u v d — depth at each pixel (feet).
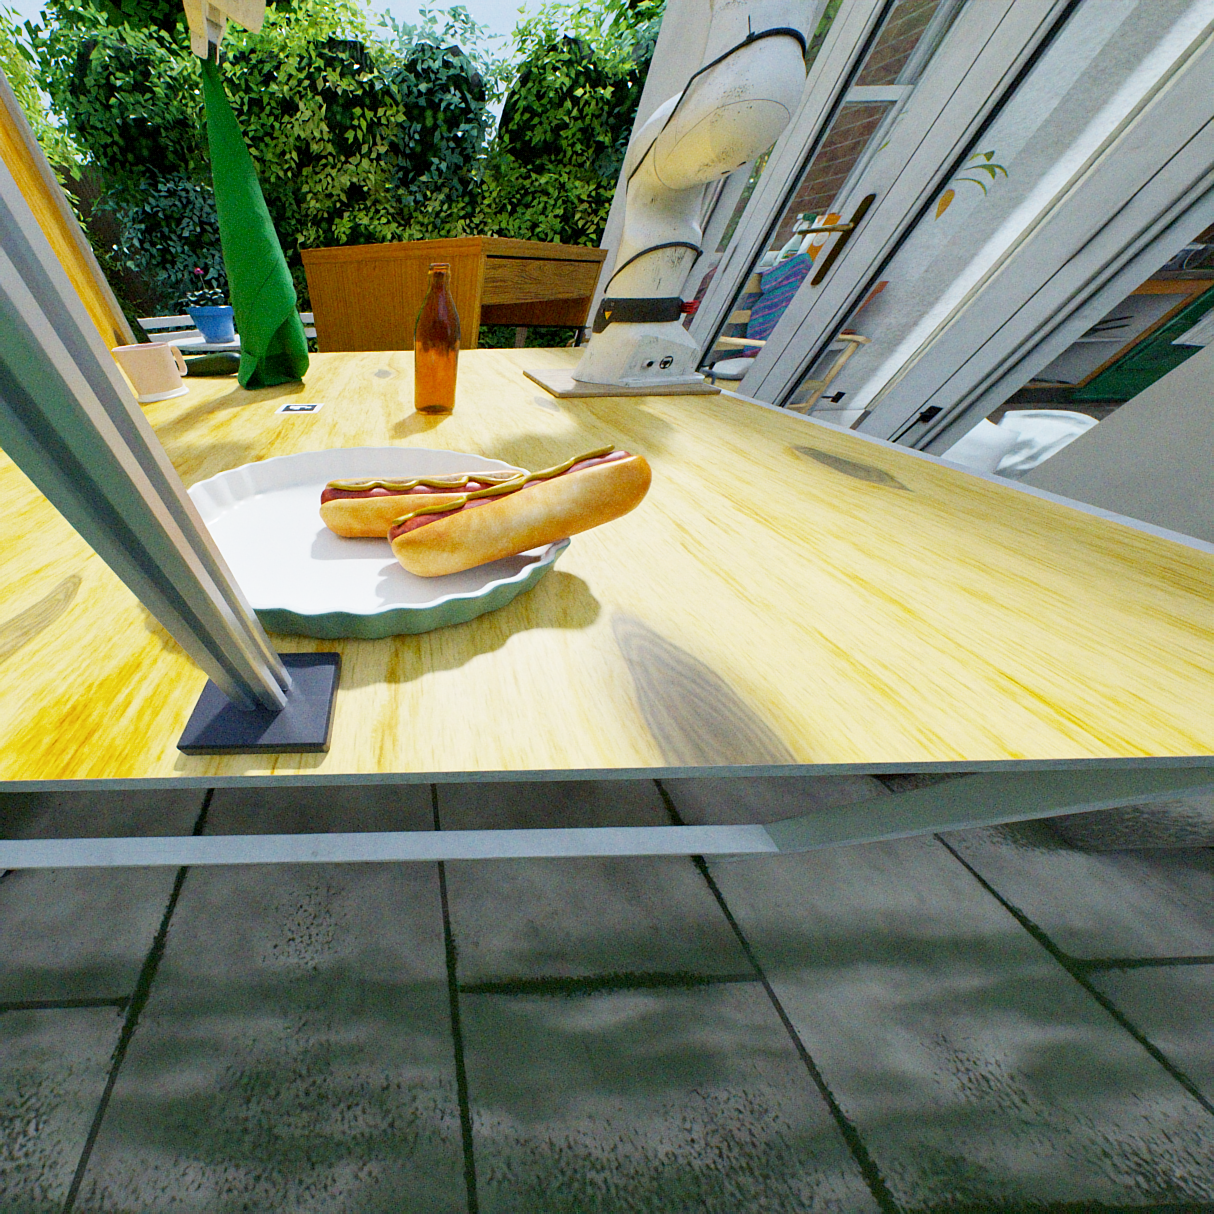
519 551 0.742
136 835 2.504
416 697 0.627
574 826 2.501
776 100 1.414
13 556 0.984
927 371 3.235
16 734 0.586
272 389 2.548
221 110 1.714
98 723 0.599
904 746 0.547
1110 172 2.379
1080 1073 1.696
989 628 0.726
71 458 0.264
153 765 0.544
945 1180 1.503
